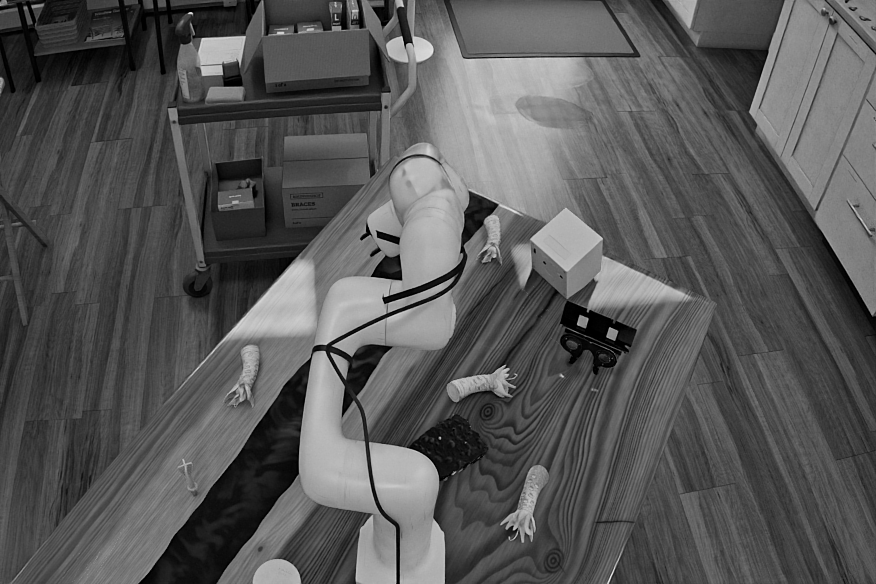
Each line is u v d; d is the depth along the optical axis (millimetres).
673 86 3431
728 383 2306
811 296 2581
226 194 2326
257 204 2472
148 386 2177
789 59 2824
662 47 3672
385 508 879
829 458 2128
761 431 2189
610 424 1273
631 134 3145
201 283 2363
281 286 1437
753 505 2020
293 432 1229
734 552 1923
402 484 871
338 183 2326
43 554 1043
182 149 2020
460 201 1131
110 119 3033
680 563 1901
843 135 2525
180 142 2003
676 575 1878
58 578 1021
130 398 2143
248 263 2529
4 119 3021
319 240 1524
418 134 3047
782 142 2933
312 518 1130
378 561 1008
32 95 3144
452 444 1207
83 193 2720
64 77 3243
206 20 3601
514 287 1470
